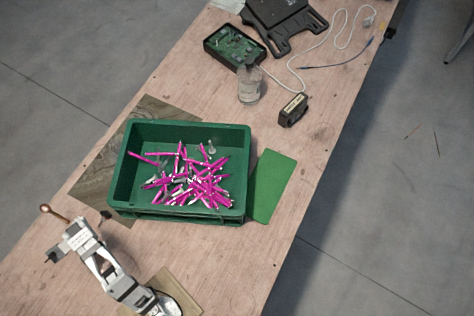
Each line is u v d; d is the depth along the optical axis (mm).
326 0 1504
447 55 2413
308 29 1406
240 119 1230
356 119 2185
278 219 1060
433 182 1981
